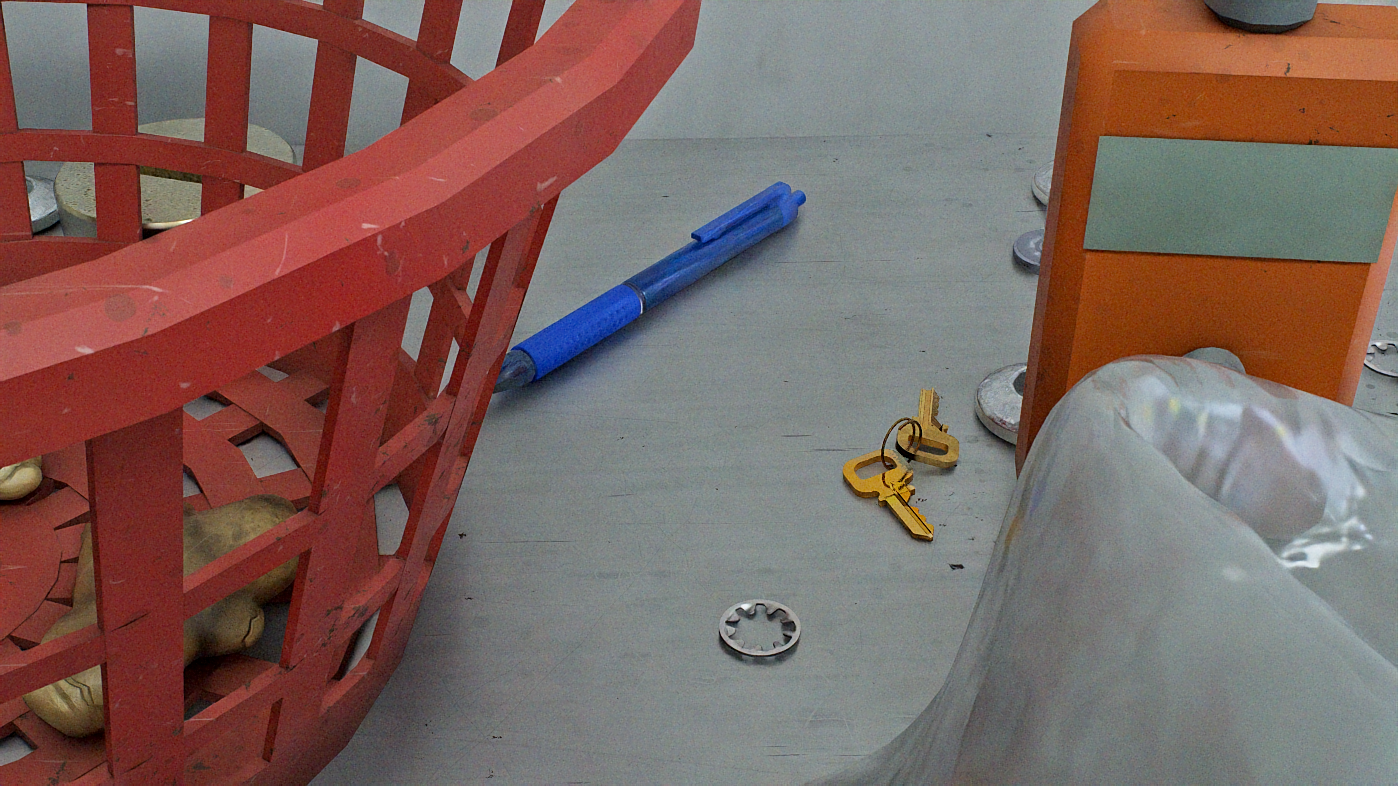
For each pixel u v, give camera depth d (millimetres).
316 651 296
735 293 494
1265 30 333
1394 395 451
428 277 213
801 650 370
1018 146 573
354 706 336
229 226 196
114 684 250
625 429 438
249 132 522
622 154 567
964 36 597
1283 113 336
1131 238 354
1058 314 370
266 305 194
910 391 452
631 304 473
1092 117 343
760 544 400
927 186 549
